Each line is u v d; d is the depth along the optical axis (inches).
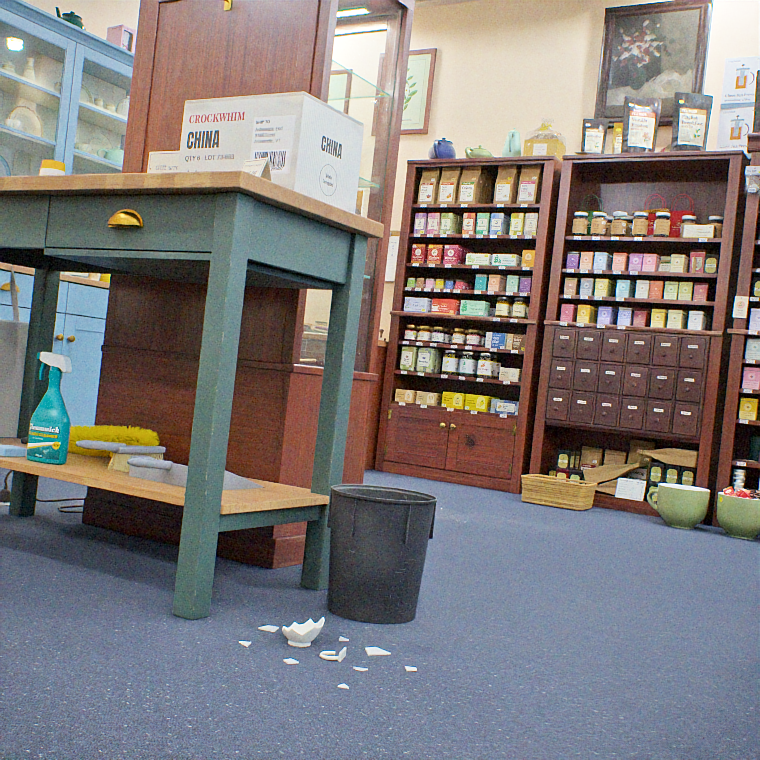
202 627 73.90
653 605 100.52
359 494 88.27
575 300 199.48
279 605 83.39
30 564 88.75
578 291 198.72
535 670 71.94
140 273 96.38
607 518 173.23
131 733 51.78
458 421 207.39
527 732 58.48
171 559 97.64
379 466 216.86
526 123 216.08
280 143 83.30
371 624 80.28
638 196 200.96
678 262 186.75
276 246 81.23
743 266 178.34
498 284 206.04
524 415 199.69
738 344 178.00
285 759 50.52
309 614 81.39
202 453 75.79
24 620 70.67
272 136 83.80
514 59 218.51
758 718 66.12
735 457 188.11
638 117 193.52
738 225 183.18
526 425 199.56
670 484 177.10
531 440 202.68
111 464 92.35
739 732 62.74
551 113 213.14
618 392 188.49
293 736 53.82
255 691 60.61
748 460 179.58
